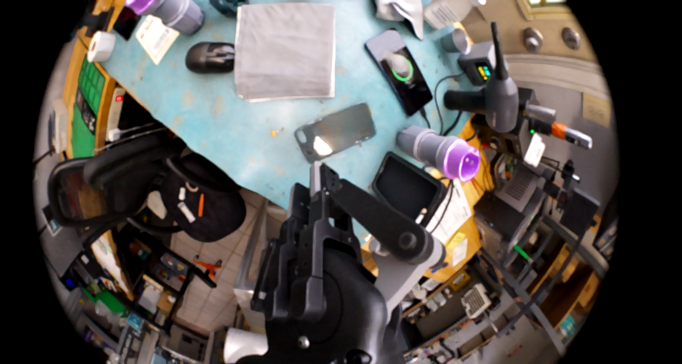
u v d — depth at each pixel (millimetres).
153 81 193
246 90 238
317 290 57
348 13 211
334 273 61
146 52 158
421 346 1557
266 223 1174
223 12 152
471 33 321
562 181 266
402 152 328
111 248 349
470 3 111
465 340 1368
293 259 96
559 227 342
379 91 276
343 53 242
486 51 179
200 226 679
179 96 222
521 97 188
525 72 221
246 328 1417
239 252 1392
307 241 75
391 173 303
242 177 295
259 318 639
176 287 1585
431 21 208
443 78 272
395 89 268
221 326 2161
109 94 175
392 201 278
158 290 890
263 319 646
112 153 153
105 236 311
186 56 177
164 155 333
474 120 308
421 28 226
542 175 269
